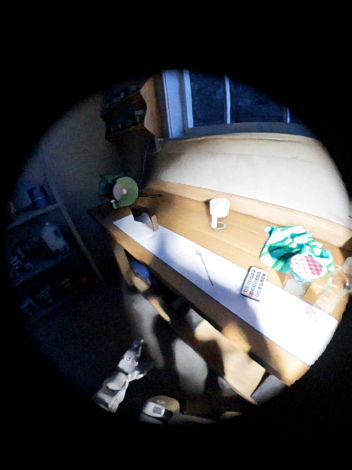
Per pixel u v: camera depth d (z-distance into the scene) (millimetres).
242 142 668
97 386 906
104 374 976
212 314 404
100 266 1932
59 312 1419
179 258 596
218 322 385
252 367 785
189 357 1040
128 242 726
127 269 1504
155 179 1306
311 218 589
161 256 617
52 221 1450
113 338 1193
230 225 754
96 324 1301
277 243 592
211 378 918
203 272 526
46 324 1309
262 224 733
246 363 807
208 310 415
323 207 554
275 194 687
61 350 1112
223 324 379
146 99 851
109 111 1189
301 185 584
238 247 614
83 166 1448
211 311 412
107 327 1274
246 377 749
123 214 1005
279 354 303
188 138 841
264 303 409
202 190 977
